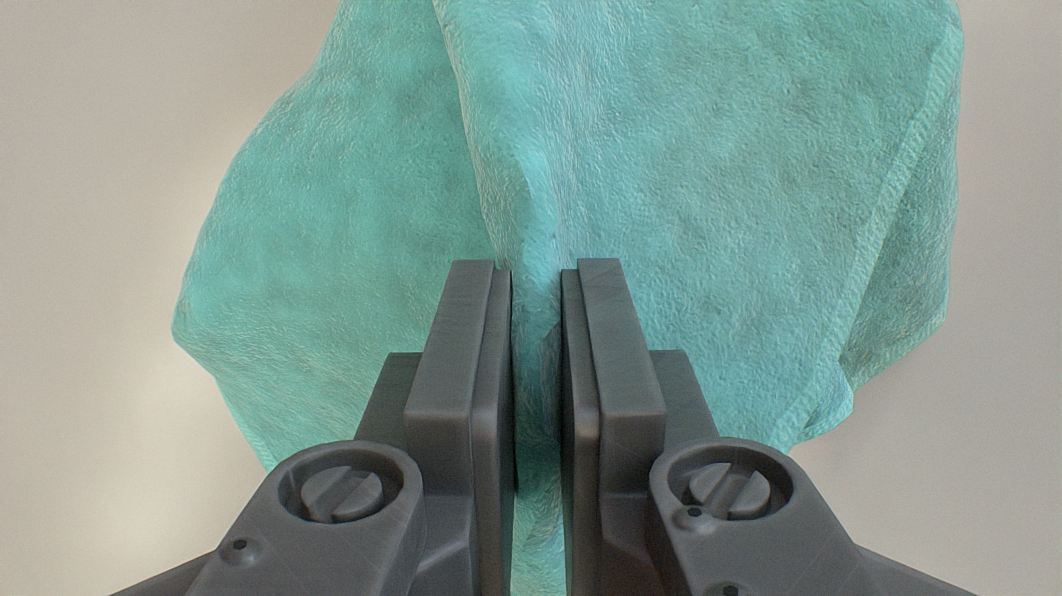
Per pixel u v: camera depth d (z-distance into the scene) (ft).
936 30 0.350
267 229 0.463
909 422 0.498
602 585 0.181
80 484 0.690
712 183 0.364
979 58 0.447
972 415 0.485
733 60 0.372
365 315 0.464
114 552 0.693
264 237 0.463
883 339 0.466
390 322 0.459
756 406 0.361
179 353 0.628
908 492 0.504
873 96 0.365
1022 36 0.435
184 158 0.599
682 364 0.262
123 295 0.636
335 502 0.169
